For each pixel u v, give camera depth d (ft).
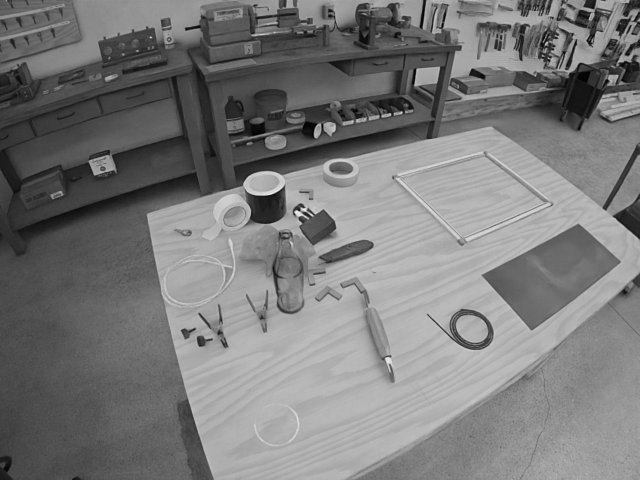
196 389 2.175
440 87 8.896
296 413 2.090
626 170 5.421
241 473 1.821
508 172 3.941
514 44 11.265
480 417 4.642
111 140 7.969
